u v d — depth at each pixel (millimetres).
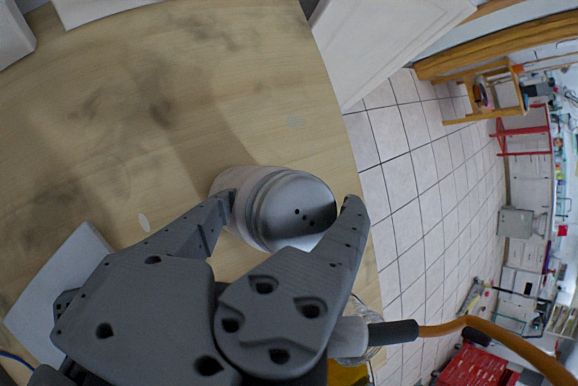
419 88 1426
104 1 114
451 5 310
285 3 203
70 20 108
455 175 1653
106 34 137
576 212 1547
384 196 1265
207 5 172
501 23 657
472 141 1844
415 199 1394
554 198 1687
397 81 1319
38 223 123
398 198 1318
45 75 116
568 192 1672
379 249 1267
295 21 209
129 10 142
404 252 1372
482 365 1506
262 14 194
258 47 194
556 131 1307
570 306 1349
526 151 2020
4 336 87
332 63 488
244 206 108
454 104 1675
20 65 100
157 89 162
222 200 100
